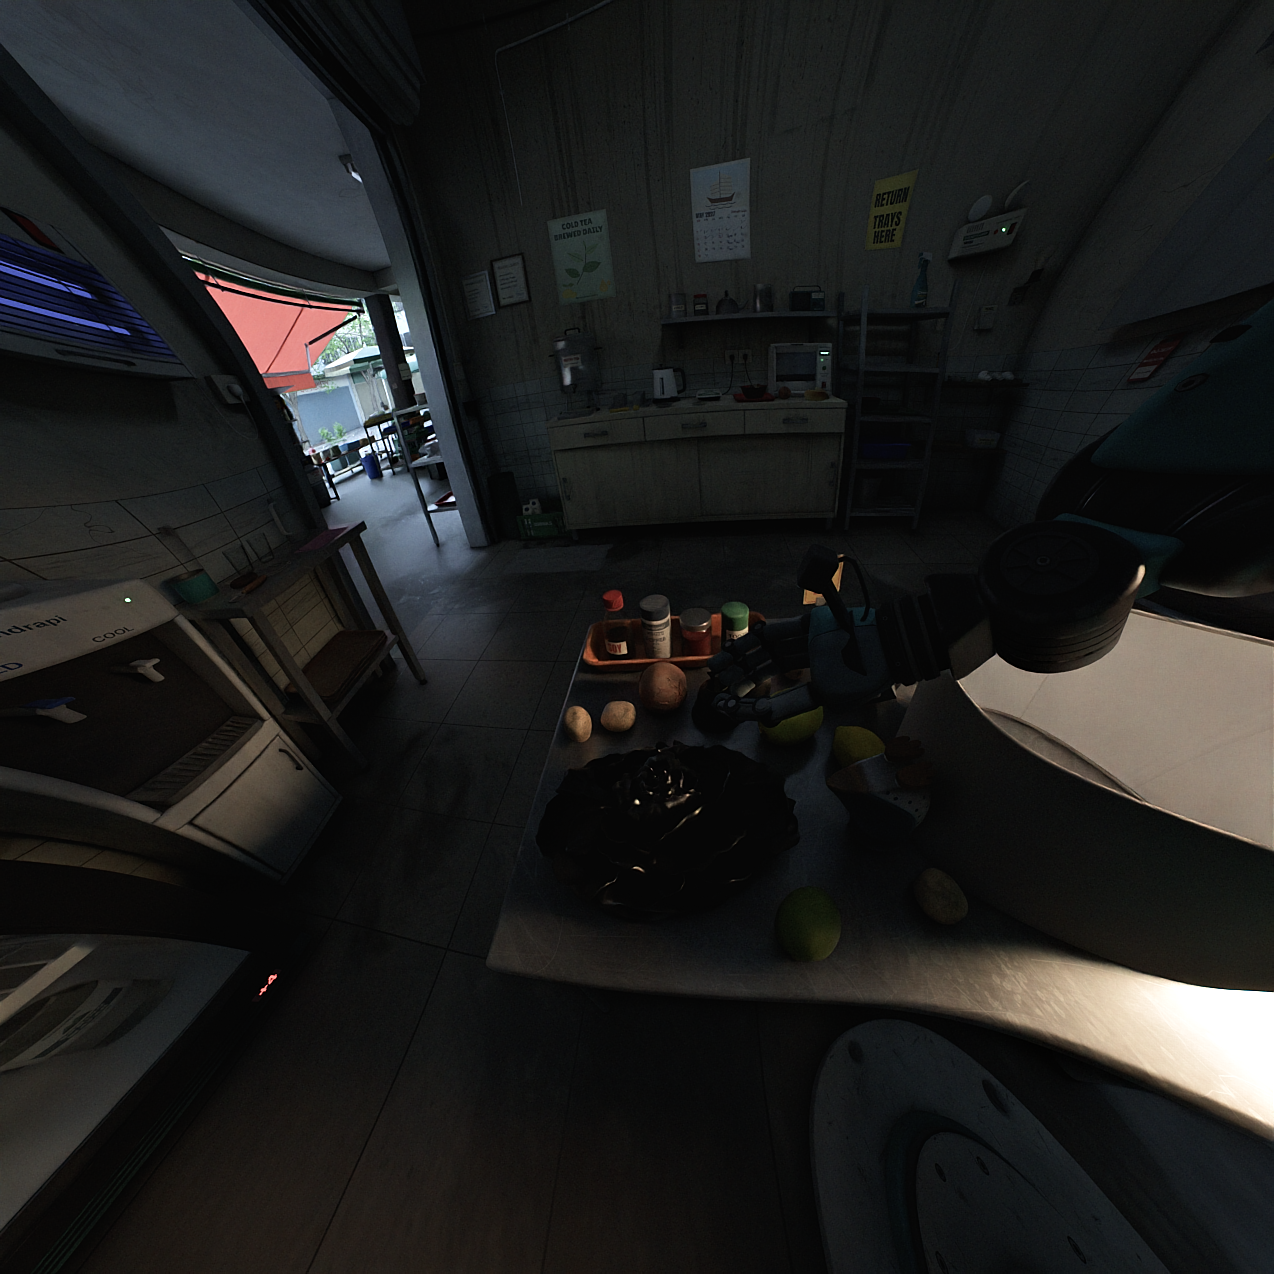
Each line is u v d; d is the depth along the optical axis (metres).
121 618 0.730
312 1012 0.820
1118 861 0.245
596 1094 0.676
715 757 0.492
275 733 1.031
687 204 2.007
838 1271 0.542
